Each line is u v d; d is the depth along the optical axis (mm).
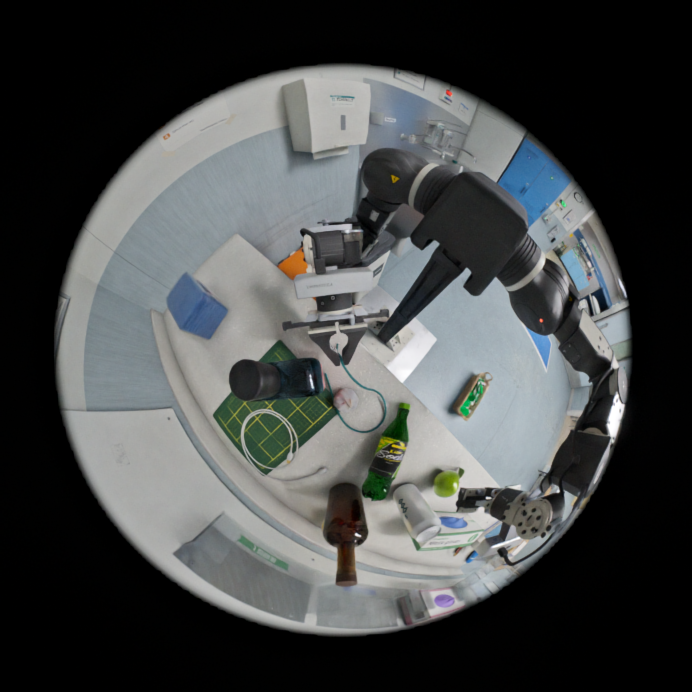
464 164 697
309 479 331
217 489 206
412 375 1264
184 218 259
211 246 438
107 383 94
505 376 1243
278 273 429
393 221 775
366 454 344
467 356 1287
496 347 1300
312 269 236
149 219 148
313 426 355
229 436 345
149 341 298
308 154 347
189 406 321
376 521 300
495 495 115
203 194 245
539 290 106
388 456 282
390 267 1442
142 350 253
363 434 354
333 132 225
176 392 304
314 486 327
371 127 284
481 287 188
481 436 1142
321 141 251
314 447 348
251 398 142
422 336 833
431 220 169
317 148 277
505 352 1289
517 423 1135
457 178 89
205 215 317
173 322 410
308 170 428
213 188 254
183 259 371
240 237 468
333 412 361
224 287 426
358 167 535
